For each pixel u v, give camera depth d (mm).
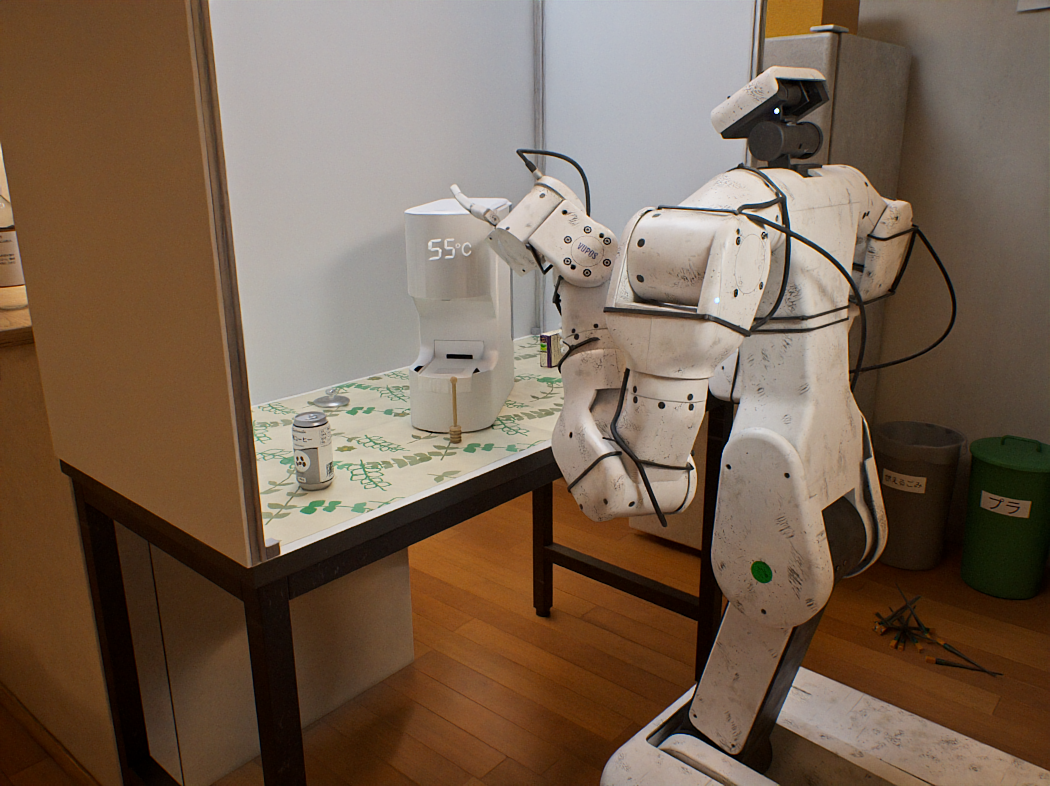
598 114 1945
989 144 2467
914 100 2571
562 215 1050
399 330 1851
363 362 1793
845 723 1347
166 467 1083
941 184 2572
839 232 1072
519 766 1802
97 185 1041
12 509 1671
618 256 938
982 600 2425
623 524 2934
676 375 897
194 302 939
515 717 1956
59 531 1521
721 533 1123
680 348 880
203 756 1735
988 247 2527
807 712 1374
